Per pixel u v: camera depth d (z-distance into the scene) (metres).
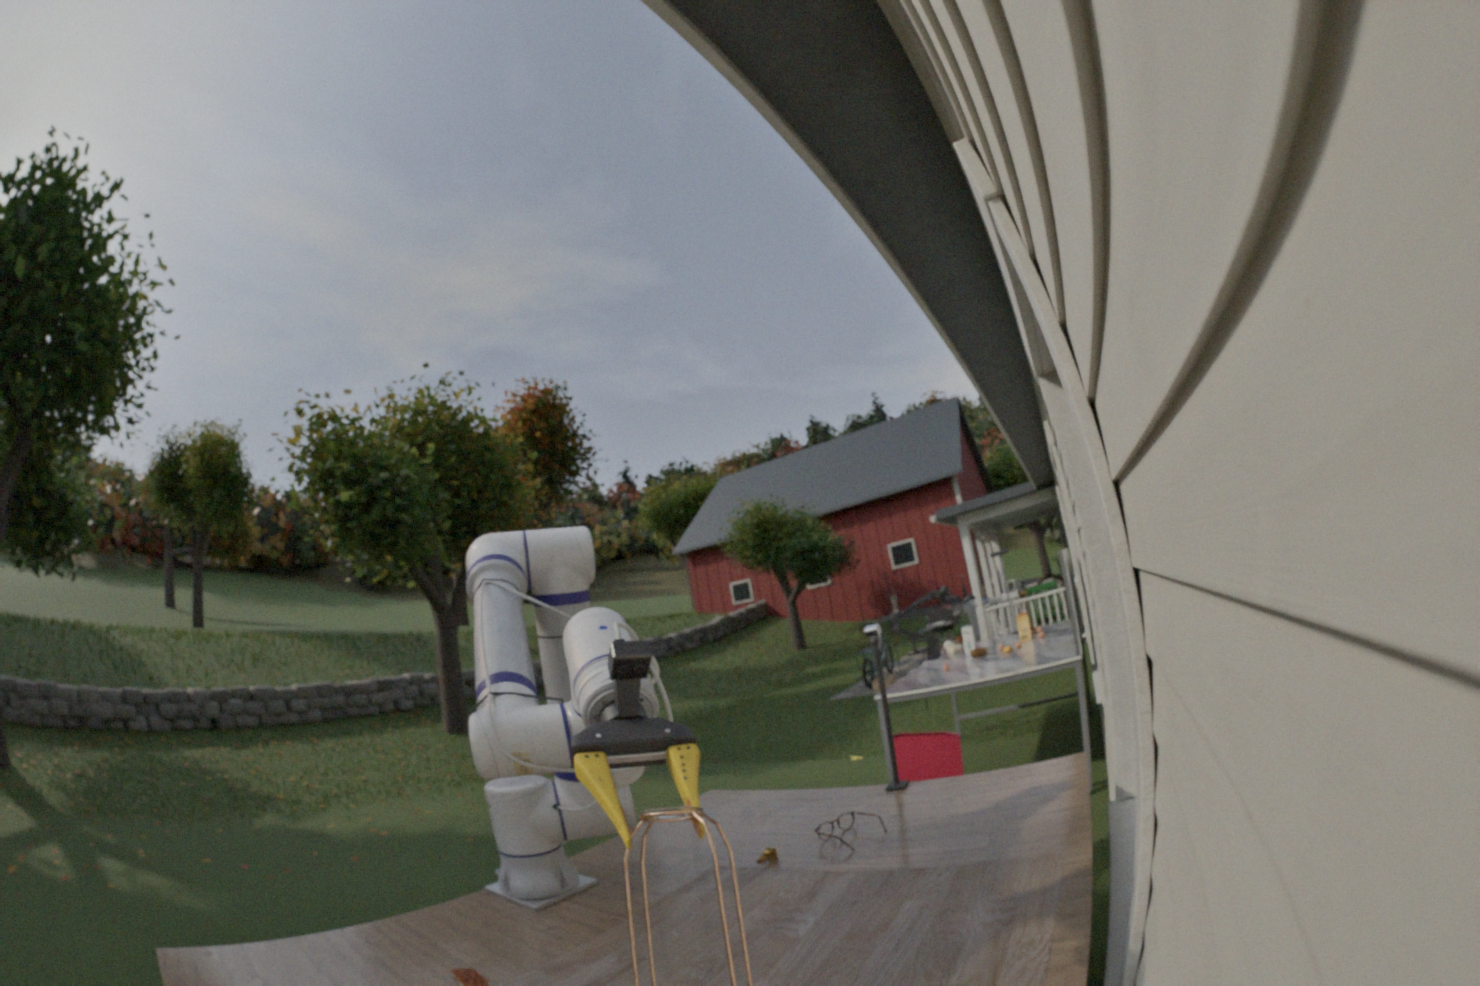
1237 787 0.145
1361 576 0.059
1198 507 0.217
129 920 0.880
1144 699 0.479
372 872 2.663
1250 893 0.101
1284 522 0.108
